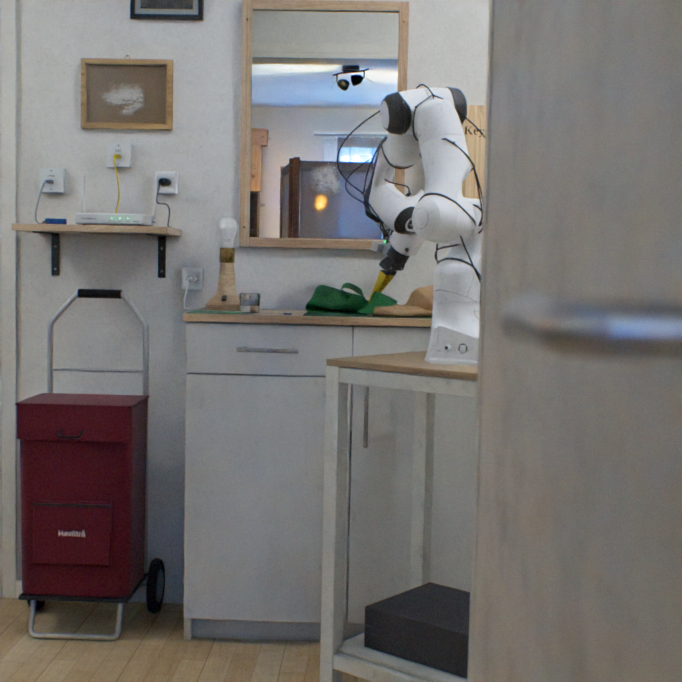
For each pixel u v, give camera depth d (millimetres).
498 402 991
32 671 2760
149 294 3278
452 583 2949
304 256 3255
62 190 3233
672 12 432
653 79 459
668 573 418
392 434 2923
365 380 2451
